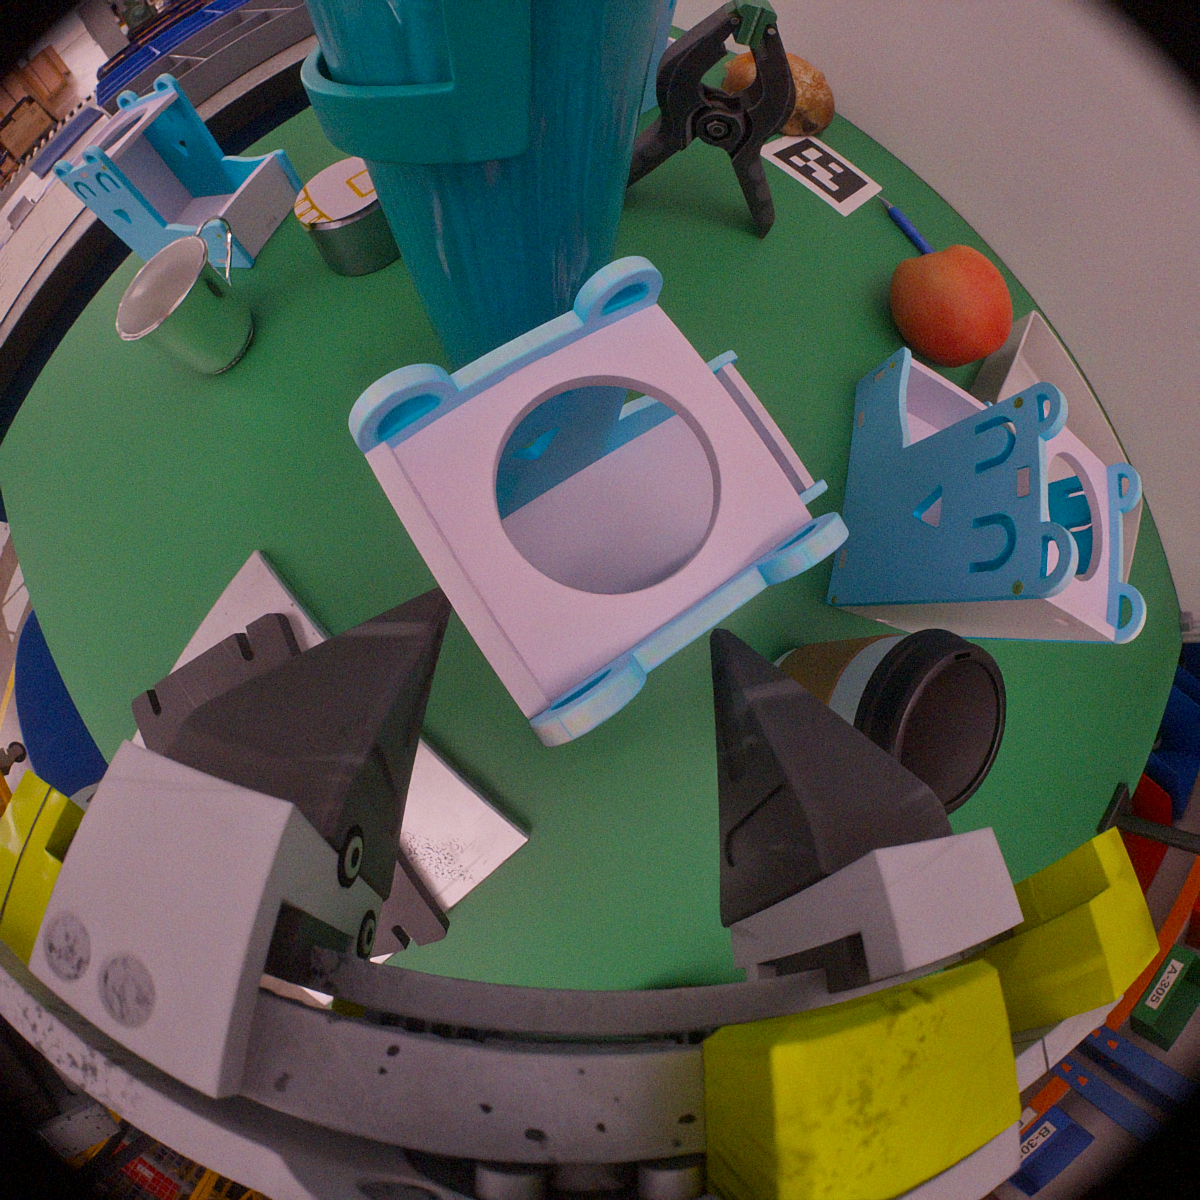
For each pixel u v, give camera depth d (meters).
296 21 0.169
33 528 0.178
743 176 0.183
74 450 0.185
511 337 0.138
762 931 0.054
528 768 0.204
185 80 0.144
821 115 0.218
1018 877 0.227
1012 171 0.179
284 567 0.199
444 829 0.190
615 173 0.085
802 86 0.195
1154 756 0.504
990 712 0.114
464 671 0.204
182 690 0.172
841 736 0.068
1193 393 0.154
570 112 0.059
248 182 0.159
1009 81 0.109
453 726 0.202
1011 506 0.110
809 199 0.239
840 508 0.224
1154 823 0.186
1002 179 0.194
